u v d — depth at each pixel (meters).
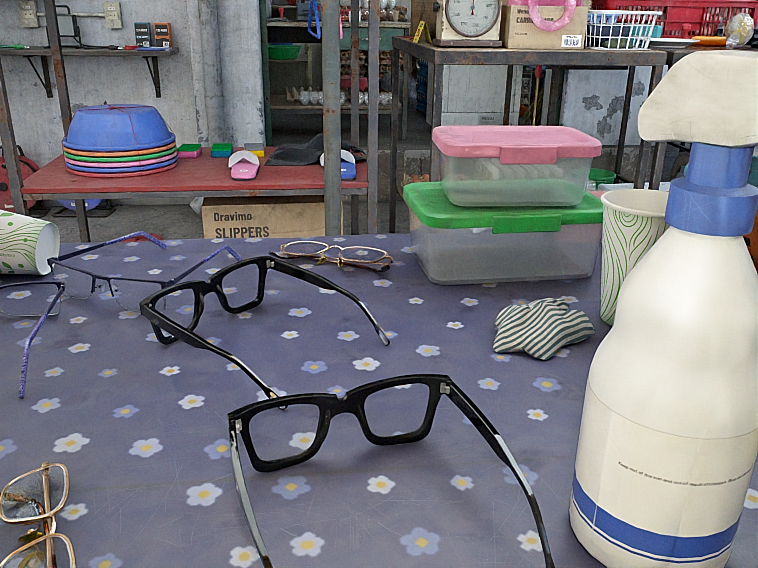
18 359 0.535
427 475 0.411
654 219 0.548
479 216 0.654
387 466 0.418
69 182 2.020
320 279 0.602
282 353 0.550
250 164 2.193
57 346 0.556
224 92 3.332
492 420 0.467
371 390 0.422
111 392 0.492
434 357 0.548
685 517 0.314
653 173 2.193
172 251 0.769
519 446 0.440
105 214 3.469
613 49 2.062
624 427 0.314
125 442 0.437
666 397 0.300
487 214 0.656
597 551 0.345
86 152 2.054
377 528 0.369
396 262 0.748
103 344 0.560
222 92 3.266
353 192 2.082
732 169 0.283
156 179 2.070
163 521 0.371
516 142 0.658
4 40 3.307
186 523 0.370
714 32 2.638
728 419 0.297
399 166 3.773
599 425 0.329
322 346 0.563
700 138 0.287
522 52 1.990
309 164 2.294
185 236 3.213
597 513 0.339
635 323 0.309
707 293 0.290
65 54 3.106
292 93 4.083
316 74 5.601
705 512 0.314
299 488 0.398
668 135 0.301
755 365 0.303
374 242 0.809
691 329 0.291
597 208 0.681
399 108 3.877
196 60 3.262
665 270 0.300
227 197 2.234
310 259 0.752
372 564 0.345
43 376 0.511
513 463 0.368
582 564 0.348
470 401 0.412
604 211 0.585
